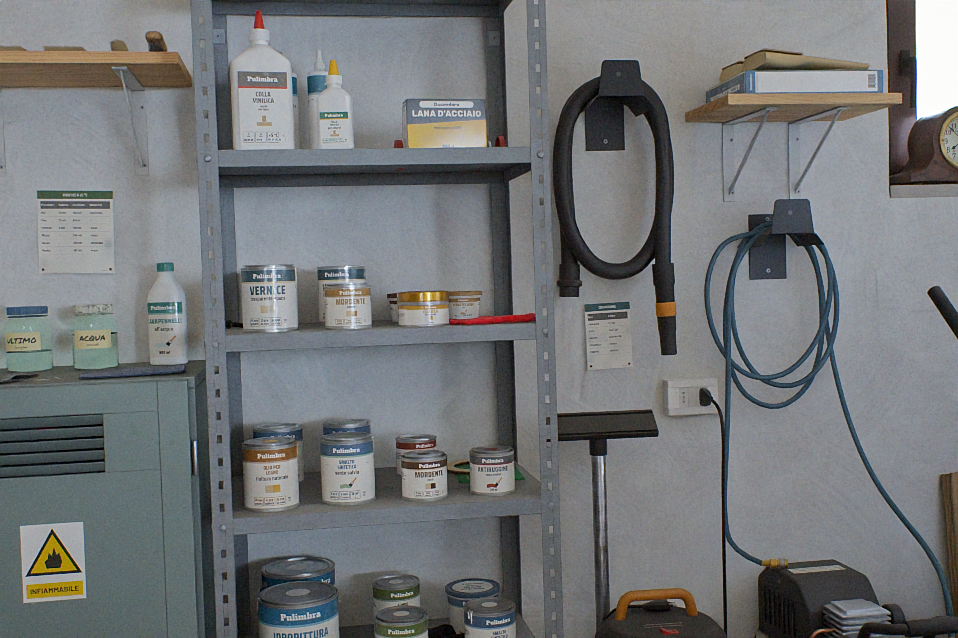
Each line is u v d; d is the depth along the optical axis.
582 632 2.434
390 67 2.319
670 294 2.325
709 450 2.471
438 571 2.373
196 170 2.258
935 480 2.565
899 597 2.561
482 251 2.365
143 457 1.829
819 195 2.493
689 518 2.467
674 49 2.425
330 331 1.890
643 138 2.418
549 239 1.947
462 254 2.358
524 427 2.395
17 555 1.801
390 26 2.316
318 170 2.210
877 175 2.515
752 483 2.488
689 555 2.467
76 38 2.212
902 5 2.763
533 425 2.399
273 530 1.884
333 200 2.308
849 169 2.503
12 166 2.198
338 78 1.943
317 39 2.291
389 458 2.346
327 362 2.317
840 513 2.525
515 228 2.376
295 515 1.890
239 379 2.273
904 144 2.777
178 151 2.251
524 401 2.393
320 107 1.936
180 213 2.256
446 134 1.961
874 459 2.534
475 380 2.372
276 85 1.929
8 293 2.204
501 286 2.360
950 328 2.318
